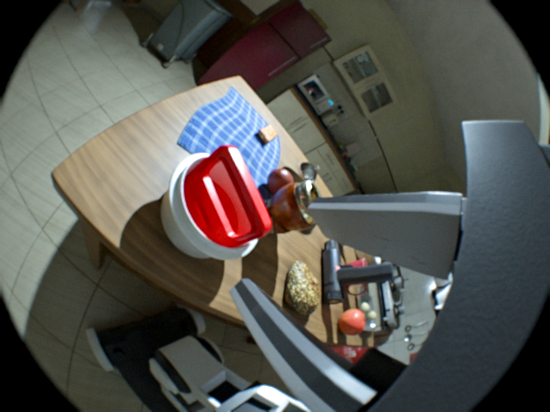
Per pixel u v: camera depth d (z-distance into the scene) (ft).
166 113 0.835
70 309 1.005
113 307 1.673
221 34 5.848
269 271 1.019
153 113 0.756
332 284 1.358
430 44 3.446
